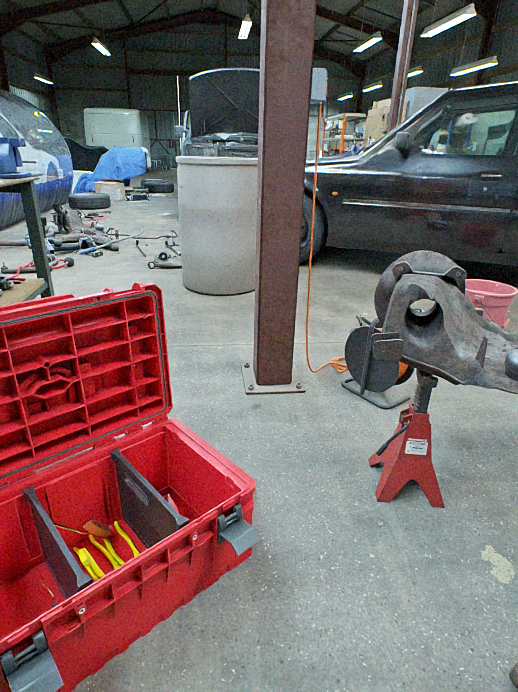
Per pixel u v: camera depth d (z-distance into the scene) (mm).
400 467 1229
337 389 1820
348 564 1051
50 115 17213
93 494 1057
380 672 834
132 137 14420
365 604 959
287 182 1480
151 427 1142
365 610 946
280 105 1380
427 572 1036
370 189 3194
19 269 3275
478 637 899
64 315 938
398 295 1117
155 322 1063
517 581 1020
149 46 17667
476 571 1041
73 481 1006
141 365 1117
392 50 15875
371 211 3255
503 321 2337
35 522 970
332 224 3411
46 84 17416
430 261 1200
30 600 937
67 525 1035
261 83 1421
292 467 1366
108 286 3067
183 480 1156
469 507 1230
